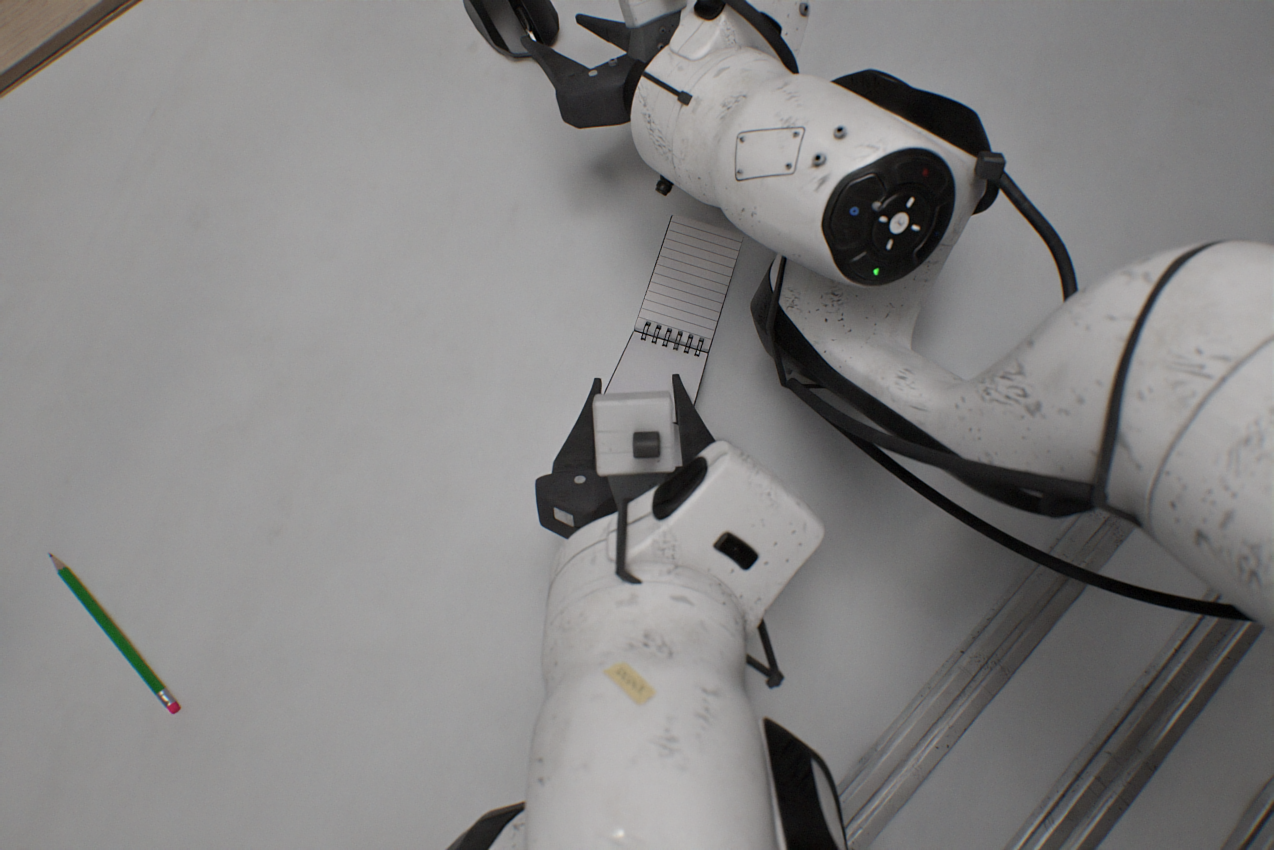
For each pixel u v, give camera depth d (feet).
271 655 1.787
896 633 1.847
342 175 2.080
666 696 0.880
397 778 1.735
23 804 1.695
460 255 2.037
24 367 1.927
